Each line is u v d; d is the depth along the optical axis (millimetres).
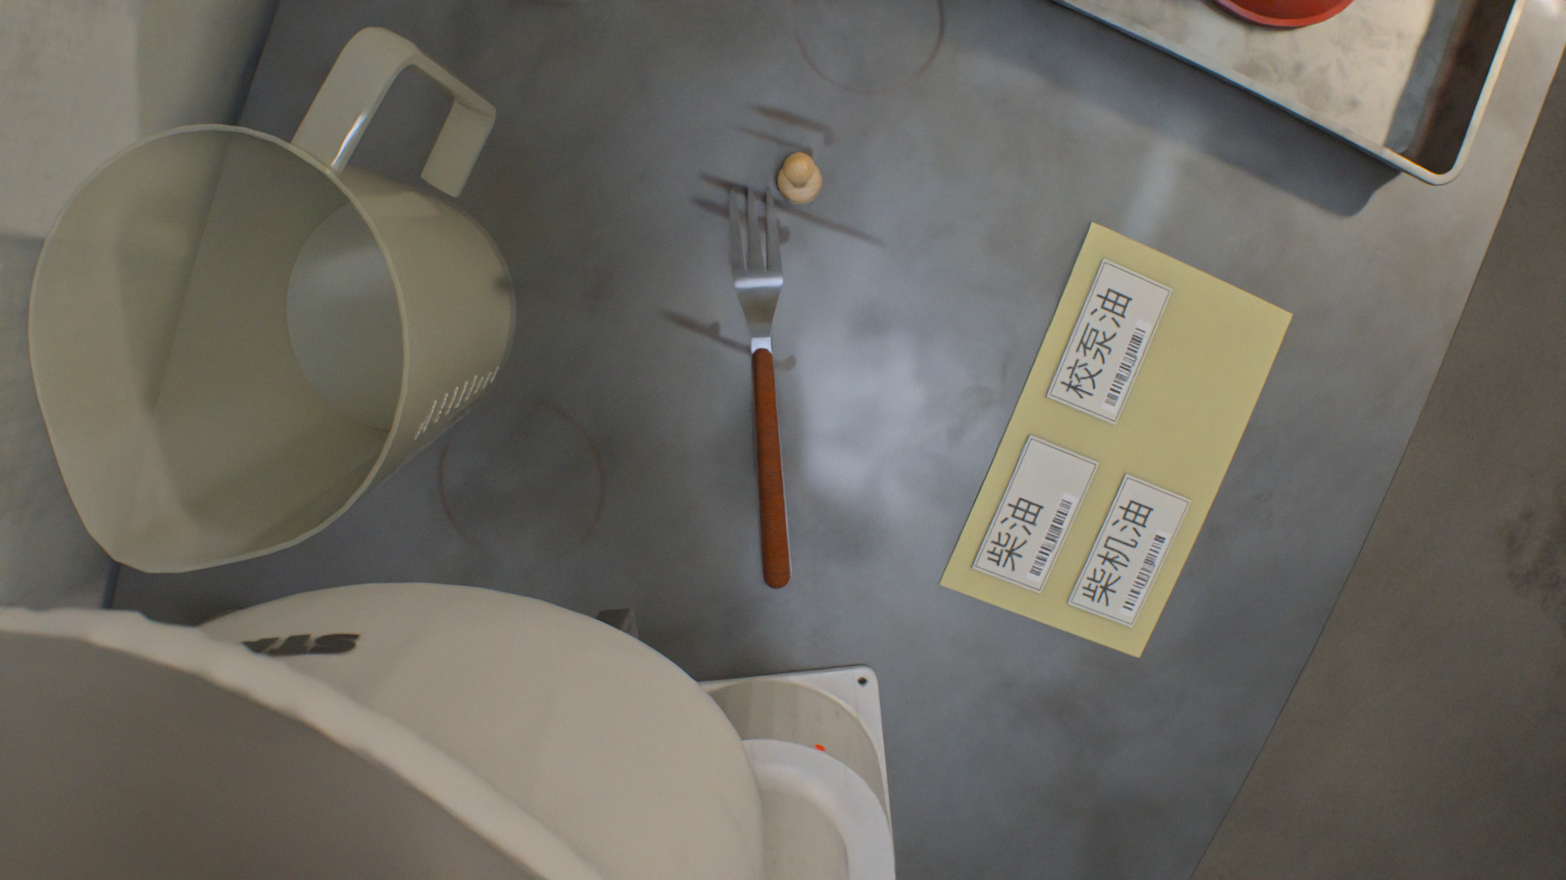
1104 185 500
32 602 474
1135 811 554
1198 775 551
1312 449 521
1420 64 486
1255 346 510
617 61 491
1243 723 546
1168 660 539
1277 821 1447
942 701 543
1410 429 519
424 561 531
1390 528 1373
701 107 494
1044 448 517
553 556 530
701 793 79
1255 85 457
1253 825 1447
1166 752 548
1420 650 1403
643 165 499
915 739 546
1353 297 508
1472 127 459
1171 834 557
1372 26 483
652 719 83
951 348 513
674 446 521
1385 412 517
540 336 512
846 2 486
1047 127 495
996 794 552
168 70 435
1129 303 506
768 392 500
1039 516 523
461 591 95
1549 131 1280
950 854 558
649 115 495
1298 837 1452
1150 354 511
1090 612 533
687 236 504
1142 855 559
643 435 520
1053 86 492
